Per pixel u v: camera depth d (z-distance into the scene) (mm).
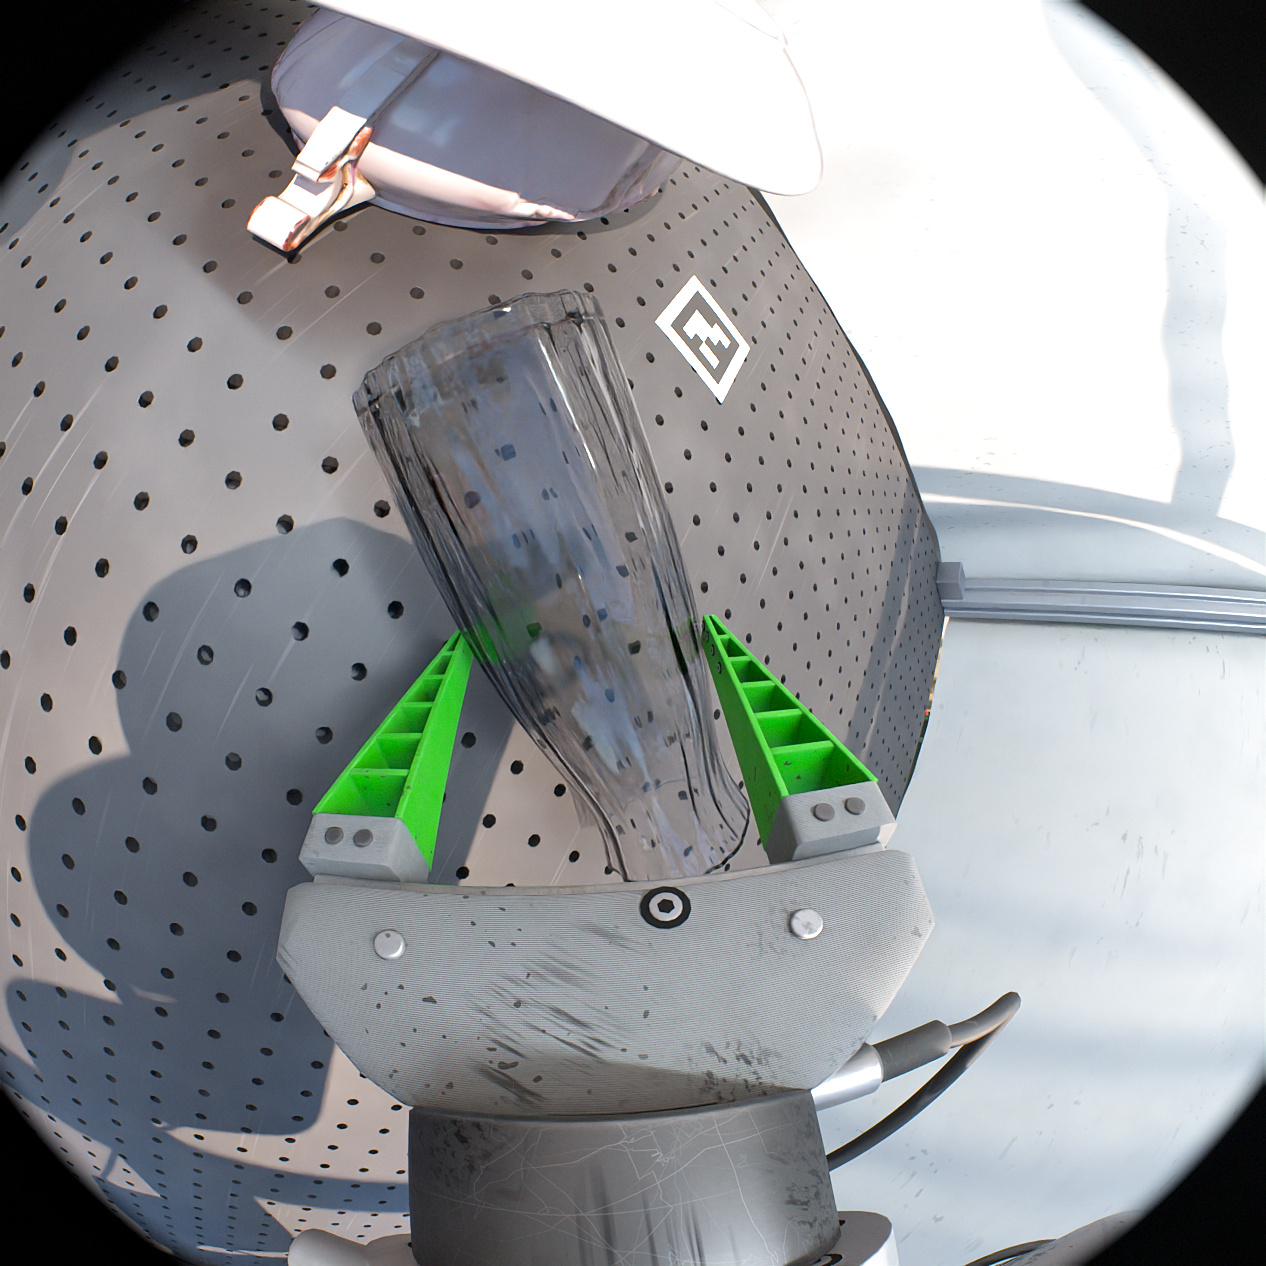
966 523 553
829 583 370
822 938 68
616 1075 50
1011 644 555
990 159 168
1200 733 291
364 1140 129
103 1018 58
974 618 630
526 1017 58
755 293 304
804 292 355
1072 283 216
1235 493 209
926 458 500
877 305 362
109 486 88
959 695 584
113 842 88
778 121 95
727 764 293
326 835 85
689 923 72
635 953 68
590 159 121
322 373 143
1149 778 331
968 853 455
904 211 259
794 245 345
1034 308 267
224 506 120
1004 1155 172
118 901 84
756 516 301
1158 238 106
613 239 216
